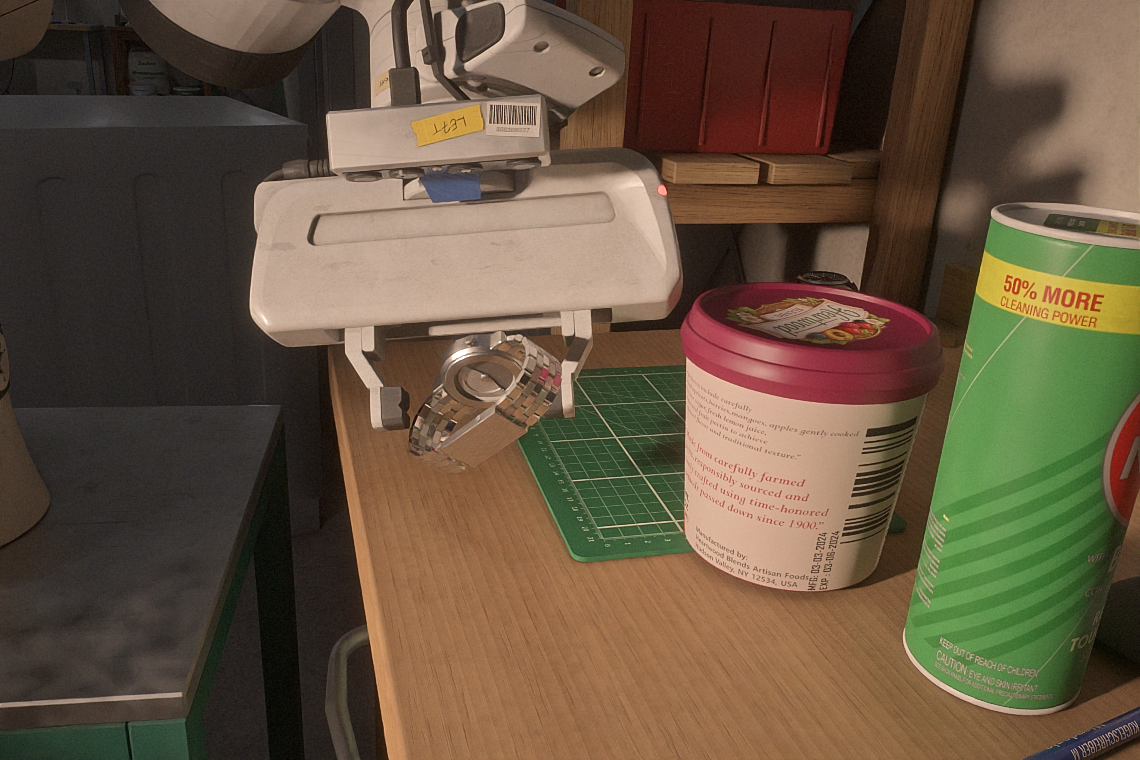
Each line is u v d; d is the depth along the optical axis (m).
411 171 0.386
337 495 2.221
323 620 1.764
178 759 0.484
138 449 0.723
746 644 0.378
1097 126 0.689
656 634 0.381
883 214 0.851
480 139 0.379
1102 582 0.331
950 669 0.352
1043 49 0.733
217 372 1.826
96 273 1.649
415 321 0.428
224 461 0.712
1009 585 0.330
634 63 0.777
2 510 0.588
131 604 0.538
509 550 0.435
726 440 0.396
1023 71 0.754
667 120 0.804
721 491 0.407
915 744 0.329
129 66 8.003
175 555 0.587
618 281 0.423
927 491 0.515
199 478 0.684
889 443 0.385
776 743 0.326
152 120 1.706
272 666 0.878
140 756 0.479
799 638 0.384
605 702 0.341
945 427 0.603
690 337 0.403
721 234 1.287
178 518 0.630
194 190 1.695
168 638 0.511
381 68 0.440
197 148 1.676
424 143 0.379
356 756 0.455
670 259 0.422
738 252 1.242
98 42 8.005
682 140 0.815
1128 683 0.367
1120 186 0.673
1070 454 0.309
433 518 0.459
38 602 0.535
